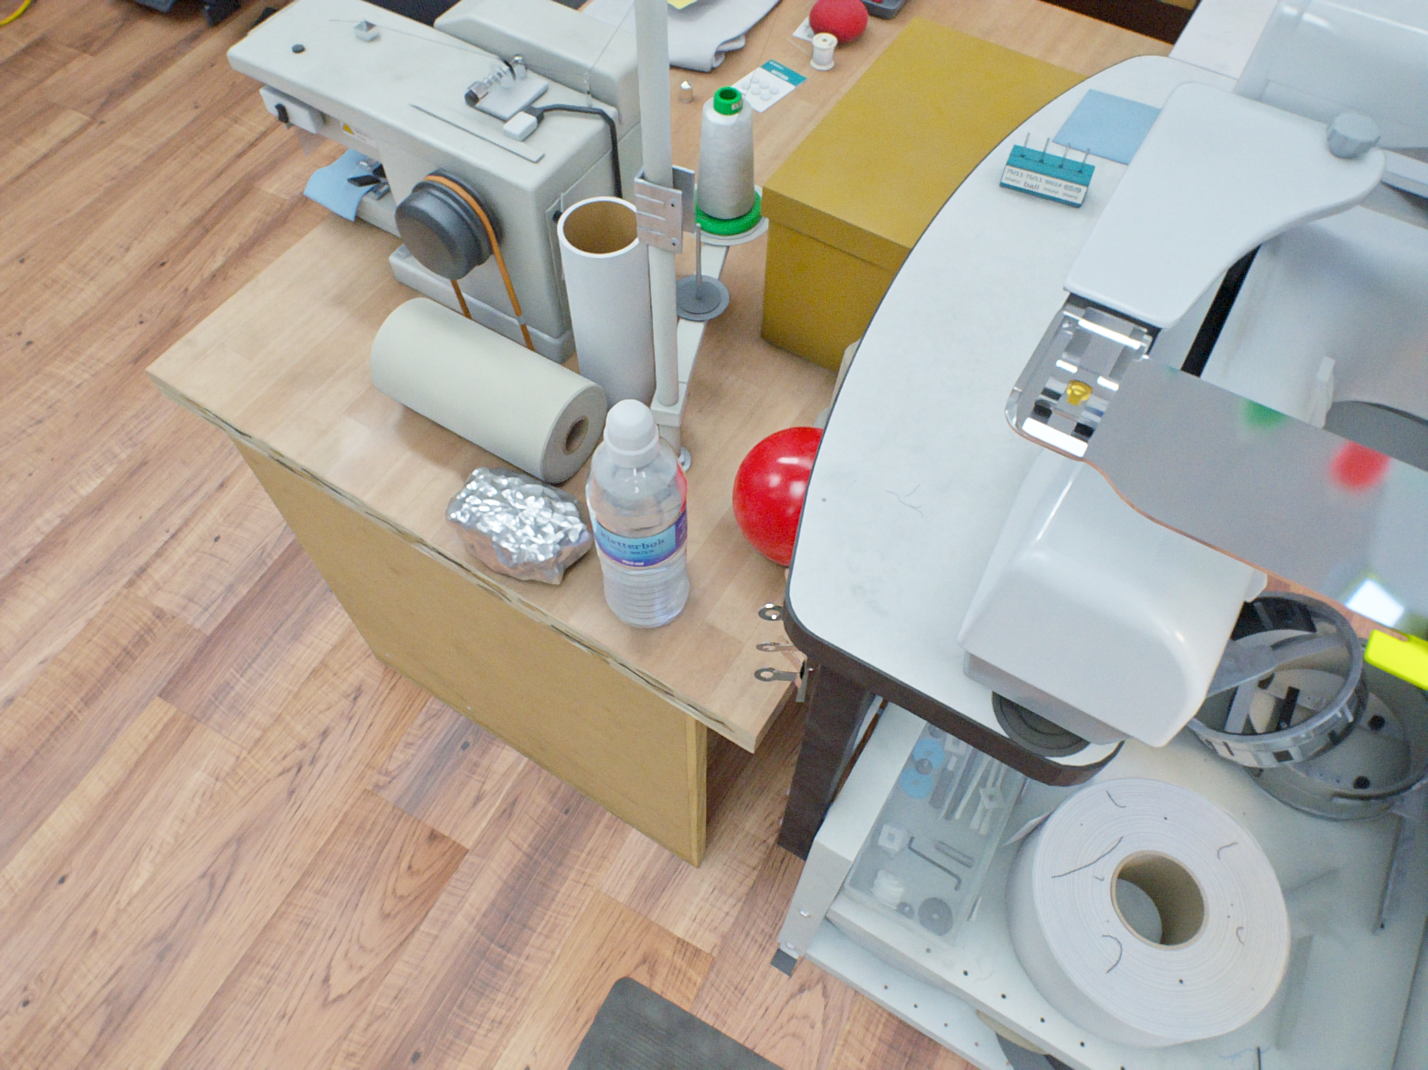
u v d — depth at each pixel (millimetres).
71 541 1737
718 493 937
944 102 930
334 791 1510
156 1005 1357
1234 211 370
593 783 1411
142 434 1857
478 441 911
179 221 2153
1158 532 394
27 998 1361
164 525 1754
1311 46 383
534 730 1368
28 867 1451
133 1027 1343
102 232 2136
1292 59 390
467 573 916
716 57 1274
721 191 942
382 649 1541
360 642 1638
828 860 892
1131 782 982
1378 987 978
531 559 841
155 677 1605
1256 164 384
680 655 852
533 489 875
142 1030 1341
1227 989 885
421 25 941
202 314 2013
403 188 933
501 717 1425
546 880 1443
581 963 1385
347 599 1410
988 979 982
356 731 1559
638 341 909
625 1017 1347
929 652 542
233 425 985
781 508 810
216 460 1826
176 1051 1328
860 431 619
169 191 2203
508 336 1031
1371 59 376
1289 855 1043
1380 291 468
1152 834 956
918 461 608
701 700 831
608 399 964
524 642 1071
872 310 915
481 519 856
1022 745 514
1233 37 1192
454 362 893
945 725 541
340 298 1066
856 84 944
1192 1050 949
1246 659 1045
